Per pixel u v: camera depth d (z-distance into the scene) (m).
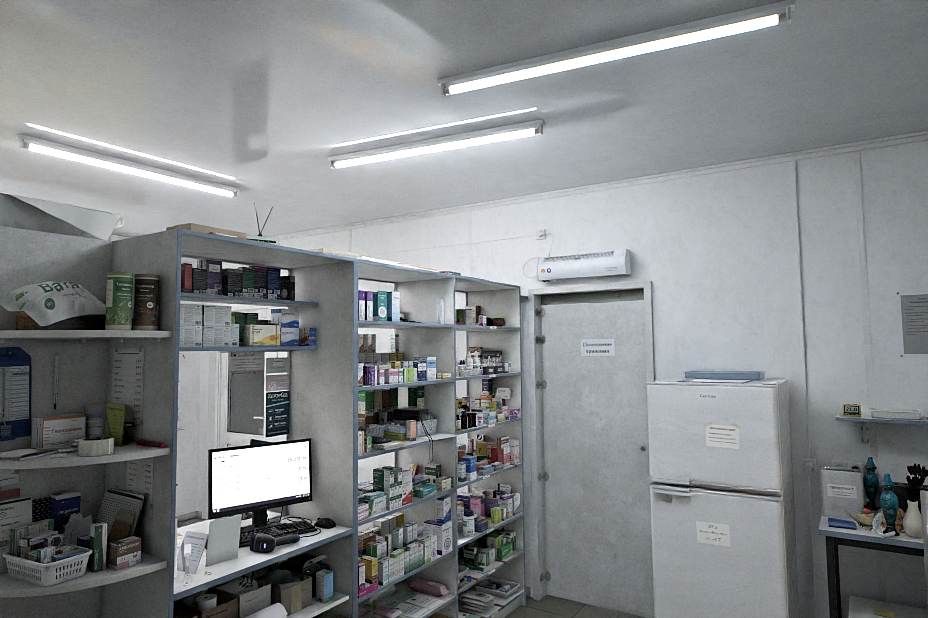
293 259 2.655
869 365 3.117
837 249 3.223
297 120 2.801
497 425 3.748
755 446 2.800
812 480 3.228
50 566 1.739
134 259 2.163
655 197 3.765
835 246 3.229
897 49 2.184
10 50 2.121
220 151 3.227
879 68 2.334
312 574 2.610
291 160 3.395
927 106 2.716
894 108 2.735
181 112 2.691
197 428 6.148
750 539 2.790
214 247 2.321
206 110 2.672
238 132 2.947
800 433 3.270
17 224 2.100
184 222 5.015
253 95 2.519
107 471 2.184
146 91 2.469
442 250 4.628
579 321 4.060
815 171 3.298
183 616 2.186
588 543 3.943
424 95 2.538
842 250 3.210
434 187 4.002
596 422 3.958
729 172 3.537
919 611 2.803
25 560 1.770
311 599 2.549
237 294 2.516
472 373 3.597
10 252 1.978
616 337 3.916
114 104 2.596
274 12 1.900
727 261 3.517
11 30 1.989
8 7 1.856
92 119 2.761
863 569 3.085
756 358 3.406
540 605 3.937
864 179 3.174
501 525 3.731
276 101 2.583
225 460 2.553
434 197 4.269
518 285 4.254
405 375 3.033
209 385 6.130
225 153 3.261
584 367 4.023
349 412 2.699
